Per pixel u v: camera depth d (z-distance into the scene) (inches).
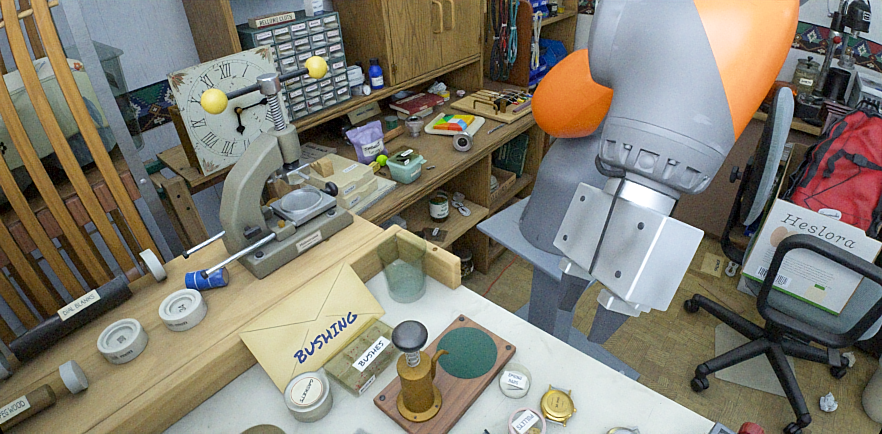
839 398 49.82
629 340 61.83
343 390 18.37
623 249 12.98
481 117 64.18
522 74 78.03
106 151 21.79
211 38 42.24
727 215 74.62
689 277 71.73
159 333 18.68
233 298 20.47
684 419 16.31
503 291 71.42
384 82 58.55
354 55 60.02
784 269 41.64
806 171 40.20
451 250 74.20
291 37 45.33
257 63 35.24
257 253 21.14
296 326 19.56
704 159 12.08
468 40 67.11
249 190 20.39
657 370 57.25
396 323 21.38
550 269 38.00
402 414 16.68
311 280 21.33
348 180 44.96
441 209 62.01
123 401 15.69
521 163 73.49
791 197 40.57
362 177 45.53
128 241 37.51
